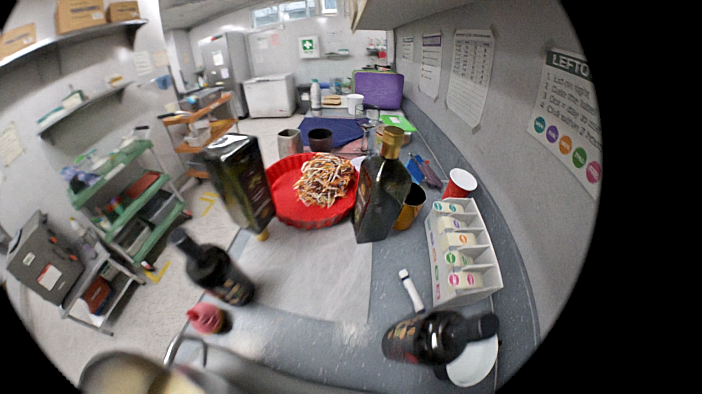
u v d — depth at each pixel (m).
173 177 1.894
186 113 1.399
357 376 0.122
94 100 0.802
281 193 0.489
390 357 0.123
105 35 0.801
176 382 0.074
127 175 1.302
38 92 0.374
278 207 0.445
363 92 0.952
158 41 1.395
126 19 0.802
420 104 0.713
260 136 2.998
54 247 0.360
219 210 1.667
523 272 0.082
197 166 1.893
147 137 1.116
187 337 0.104
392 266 0.277
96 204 0.959
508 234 0.150
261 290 0.277
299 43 3.057
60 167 0.641
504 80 0.180
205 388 0.053
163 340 0.594
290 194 0.482
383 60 2.869
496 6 0.119
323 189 0.417
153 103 1.534
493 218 0.204
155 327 0.662
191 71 3.985
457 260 0.176
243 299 0.237
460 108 0.382
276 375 0.129
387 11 0.518
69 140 0.715
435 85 0.534
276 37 3.218
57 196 0.598
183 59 3.638
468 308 0.142
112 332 0.486
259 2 2.804
